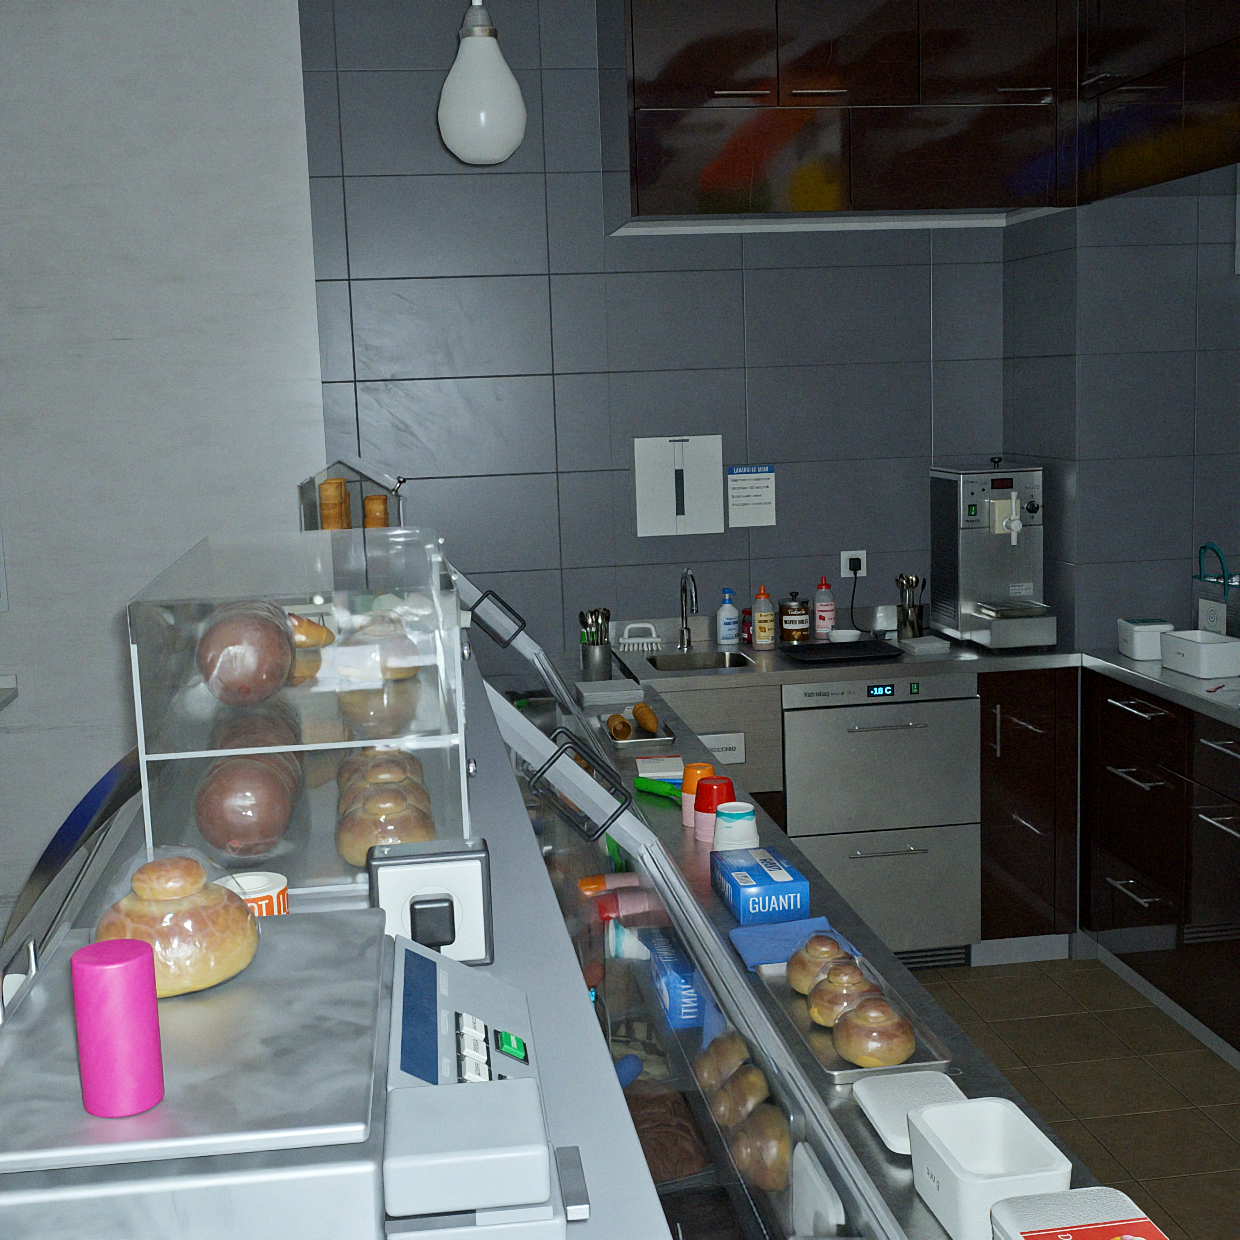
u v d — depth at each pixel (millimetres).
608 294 4890
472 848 1327
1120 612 4683
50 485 4737
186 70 4630
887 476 5095
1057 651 4657
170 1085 835
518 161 4798
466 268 4820
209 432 4781
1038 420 4846
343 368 4810
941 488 4867
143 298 4701
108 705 4850
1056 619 4637
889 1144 1711
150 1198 774
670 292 4916
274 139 4691
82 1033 796
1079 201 4473
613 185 4607
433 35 4713
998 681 4619
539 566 4977
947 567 4846
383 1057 912
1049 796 4691
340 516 3398
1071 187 4482
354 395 4825
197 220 4692
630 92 4276
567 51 4773
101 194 4645
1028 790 4679
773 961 2264
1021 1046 4225
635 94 4279
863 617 5133
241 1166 785
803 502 5068
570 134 4808
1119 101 4202
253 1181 780
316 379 4804
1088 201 4417
